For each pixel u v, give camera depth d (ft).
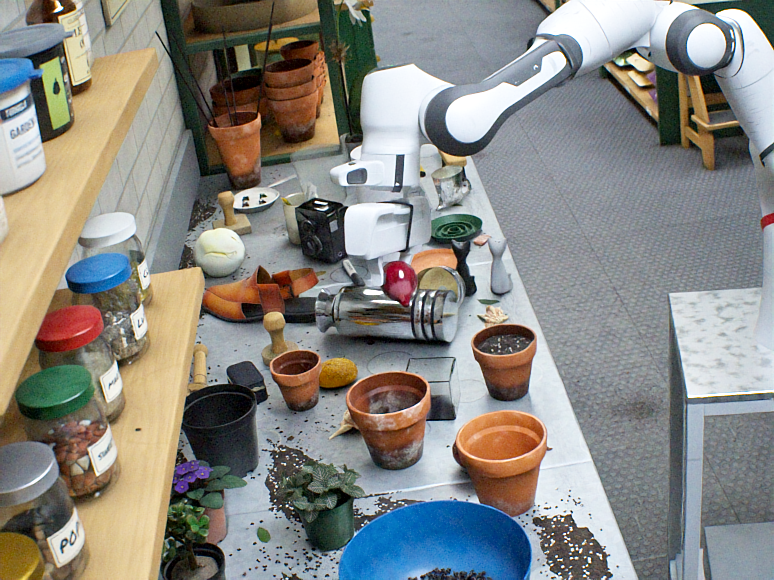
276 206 9.171
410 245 5.622
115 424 3.740
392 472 5.676
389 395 5.824
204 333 7.327
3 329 2.230
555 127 18.852
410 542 4.844
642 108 19.210
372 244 5.291
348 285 7.676
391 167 5.348
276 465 5.853
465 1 28.566
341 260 8.056
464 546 4.835
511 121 19.414
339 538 5.141
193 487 5.257
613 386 11.494
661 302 12.938
